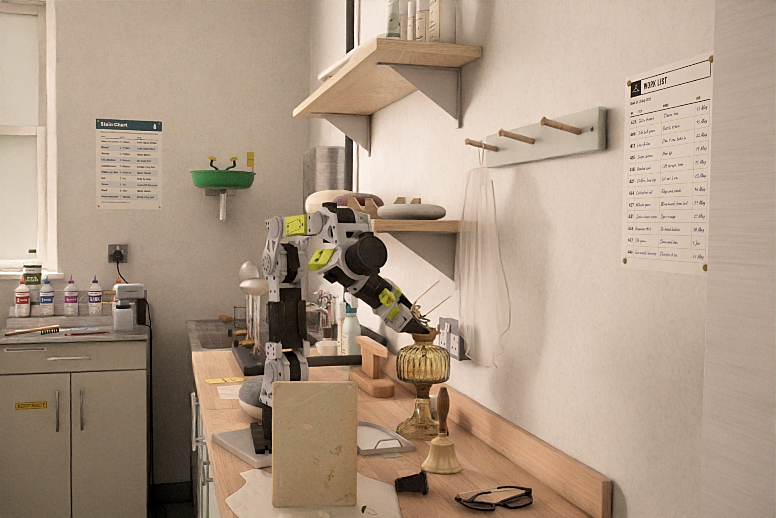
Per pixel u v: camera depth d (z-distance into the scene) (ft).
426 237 6.151
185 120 12.194
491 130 5.598
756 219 2.348
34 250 11.345
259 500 4.330
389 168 8.157
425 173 7.024
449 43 5.775
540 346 4.865
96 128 11.837
